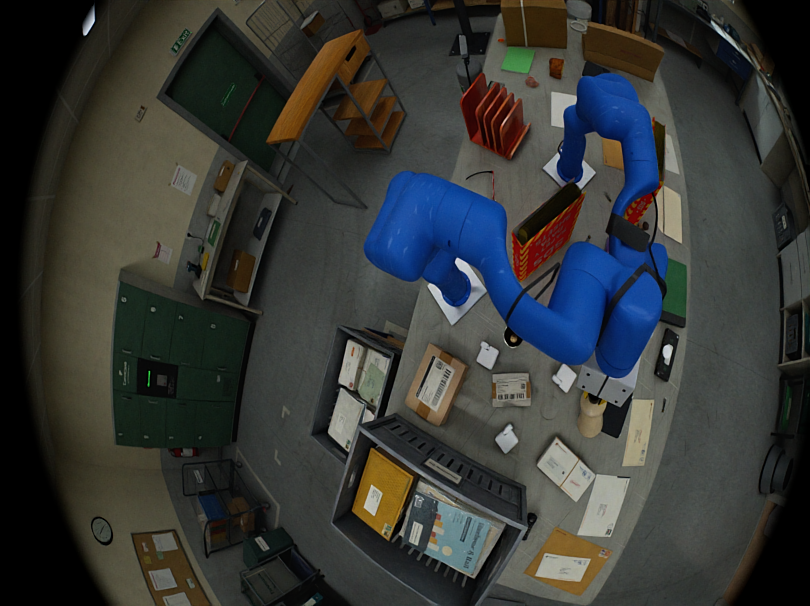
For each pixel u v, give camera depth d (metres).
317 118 3.109
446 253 0.727
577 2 1.485
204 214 2.143
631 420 0.657
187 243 2.014
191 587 0.805
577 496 0.661
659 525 0.855
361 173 2.458
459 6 1.857
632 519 0.550
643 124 0.308
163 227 1.683
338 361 1.407
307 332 2.329
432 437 0.930
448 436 0.920
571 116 0.646
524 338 0.293
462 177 1.111
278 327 2.525
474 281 0.991
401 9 2.769
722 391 0.822
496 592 1.235
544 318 0.250
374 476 0.782
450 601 0.558
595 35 0.760
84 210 0.653
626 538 0.536
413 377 1.022
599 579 0.527
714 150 1.011
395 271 0.367
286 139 1.494
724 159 0.940
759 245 0.674
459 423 0.915
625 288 0.223
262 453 2.332
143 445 1.267
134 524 0.745
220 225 1.984
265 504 2.126
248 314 2.834
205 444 2.087
